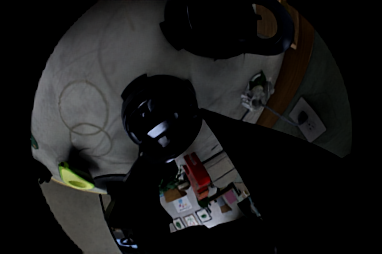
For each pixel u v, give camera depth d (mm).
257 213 276
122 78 56
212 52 52
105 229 333
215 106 144
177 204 1838
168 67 70
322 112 60
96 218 346
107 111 67
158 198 67
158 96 61
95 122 64
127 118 64
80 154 69
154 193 67
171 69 72
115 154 114
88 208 340
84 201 348
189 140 51
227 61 87
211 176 371
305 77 77
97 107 57
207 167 394
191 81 92
